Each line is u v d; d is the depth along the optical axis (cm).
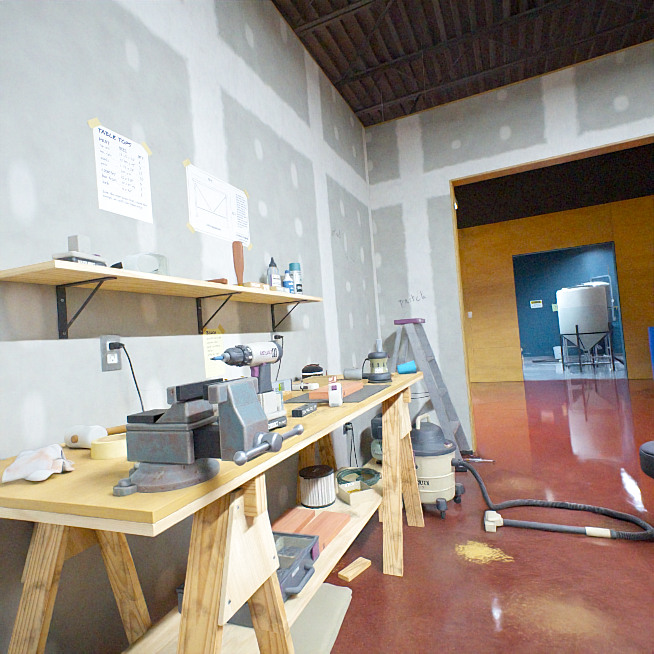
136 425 76.6
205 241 182.9
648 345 739.8
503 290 829.9
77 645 120.6
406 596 179.0
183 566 157.1
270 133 243.5
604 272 1203.8
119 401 137.6
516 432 433.6
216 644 81.0
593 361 952.5
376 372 202.9
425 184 394.1
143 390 146.5
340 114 355.8
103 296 135.5
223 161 199.9
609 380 751.1
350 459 305.4
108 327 136.2
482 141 374.5
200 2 195.3
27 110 119.9
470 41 476.8
